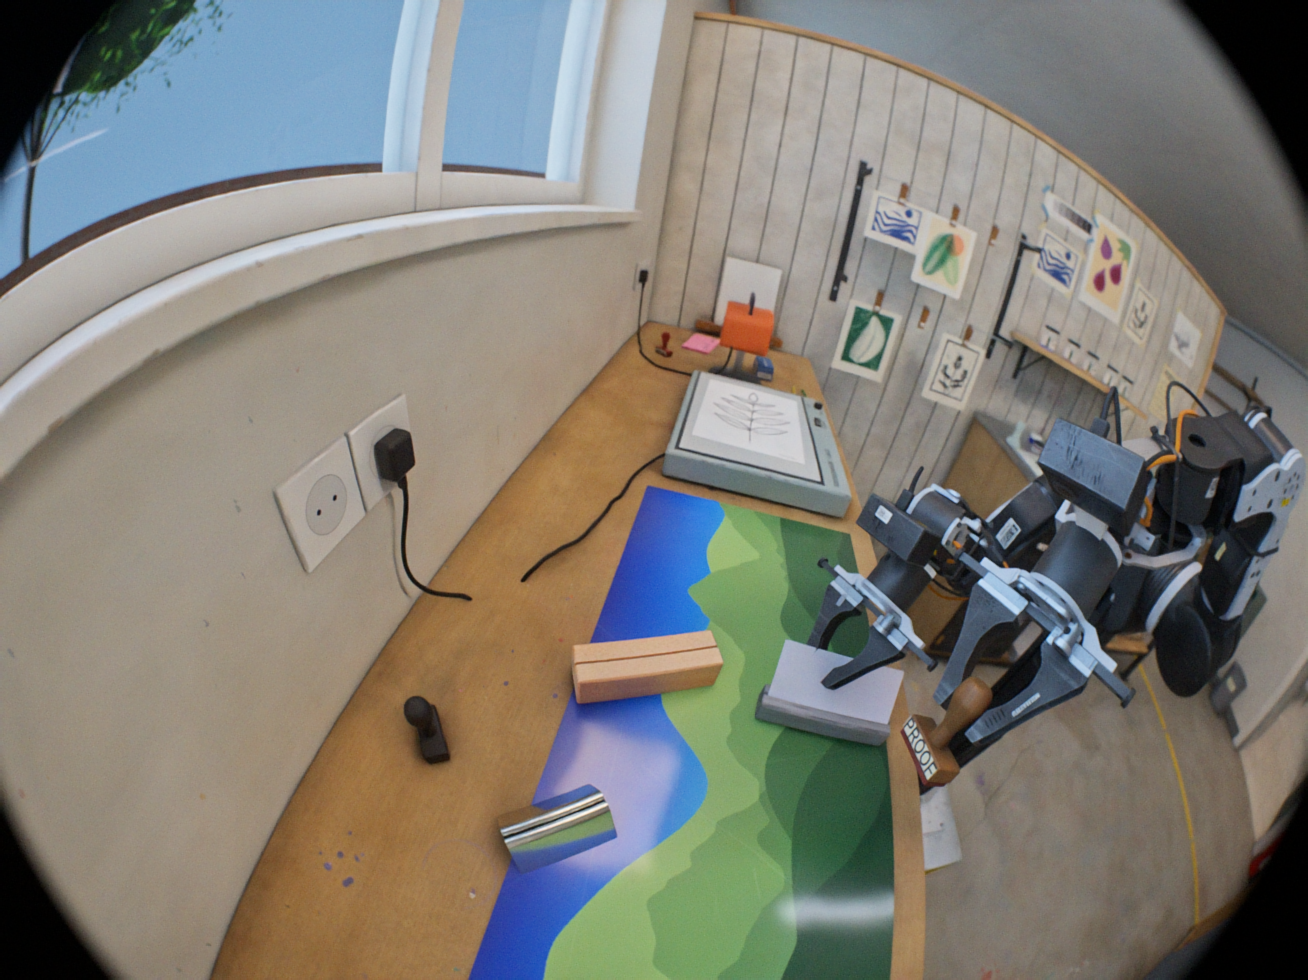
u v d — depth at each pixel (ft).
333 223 1.155
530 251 1.889
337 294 0.886
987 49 3.195
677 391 3.556
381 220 1.170
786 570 2.045
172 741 0.476
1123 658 5.141
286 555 0.902
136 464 0.427
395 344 1.187
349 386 1.036
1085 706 4.376
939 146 3.374
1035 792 3.397
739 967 0.727
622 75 2.725
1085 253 3.314
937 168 3.535
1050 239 3.445
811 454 2.647
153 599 0.481
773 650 1.662
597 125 3.021
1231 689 2.880
